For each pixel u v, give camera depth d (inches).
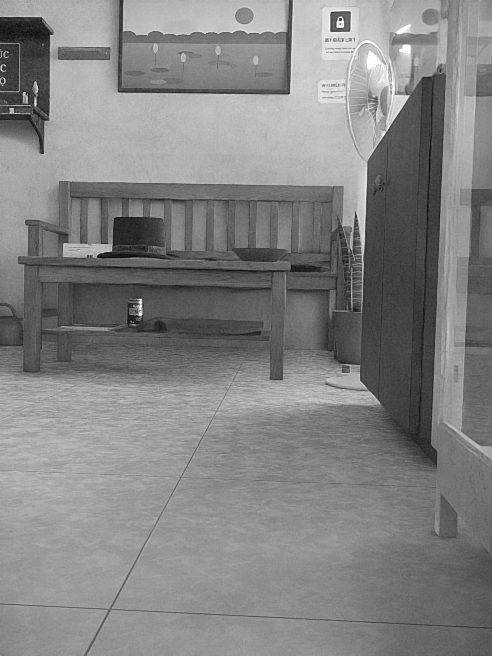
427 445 55.35
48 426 63.10
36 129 154.63
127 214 155.80
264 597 28.88
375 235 71.97
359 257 125.26
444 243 34.62
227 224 154.88
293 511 40.36
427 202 50.39
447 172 34.42
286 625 26.50
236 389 90.15
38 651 24.14
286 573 31.41
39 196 159.55
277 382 98.26
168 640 25.13
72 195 155.82
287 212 156.83
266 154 156.40
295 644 25.08
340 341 126.86
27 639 24.94
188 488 44.50
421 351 51.00
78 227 159.45
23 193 159.70
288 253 154.13
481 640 25.73
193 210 157.90
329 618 27.16
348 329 125.08
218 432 62.39
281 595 29.11
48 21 157.38
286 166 156.31
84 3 156.76
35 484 44.50
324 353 148.24
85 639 25.05
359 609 28.01
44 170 159.18
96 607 27.58
